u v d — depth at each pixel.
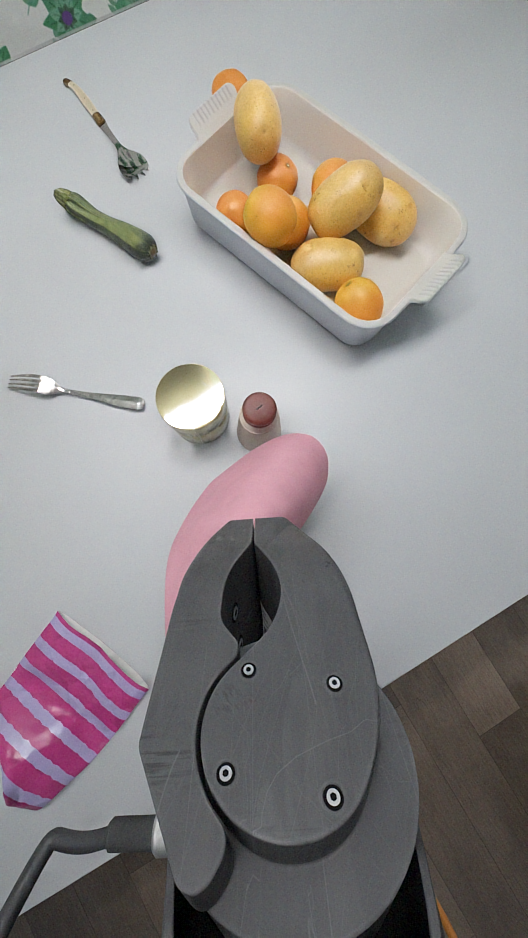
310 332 0.506
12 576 0.458
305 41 0.581
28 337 0.506
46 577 0.458
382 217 0.465
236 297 0.514
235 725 0.086
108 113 0.561
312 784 0.075
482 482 0.475
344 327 0.452
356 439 0.484
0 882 0.408
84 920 1.124
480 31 0.584
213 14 0.590
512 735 1.201
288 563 0.135
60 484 0.475
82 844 0.105
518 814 1.166
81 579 0.458
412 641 0.446
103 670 0.432
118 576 0.458
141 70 0.573
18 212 0.535
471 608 0.451
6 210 0.536
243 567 0.147
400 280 0.508
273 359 0.500
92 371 0.498
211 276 0.519
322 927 0.066
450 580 0.457
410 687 1.224
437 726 1.205
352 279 0.447
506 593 0.454
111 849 0.103
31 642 0.446
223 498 0.263
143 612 0.452
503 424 0.486
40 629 0.449
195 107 0.562
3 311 0.512
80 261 0.523
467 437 0.484
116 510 0.470
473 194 0.539
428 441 0.483
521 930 1.117
